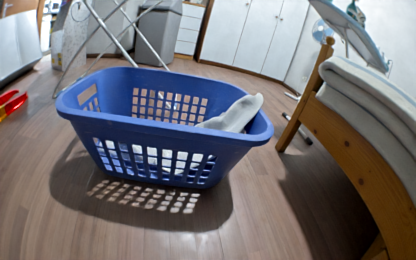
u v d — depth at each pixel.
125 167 0.368
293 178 0.595
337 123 0.416
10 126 0.311
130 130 0.252
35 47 0.757
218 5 1.604
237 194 0.476
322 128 0.482
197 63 2.059
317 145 0.919
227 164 0.373
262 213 0.429
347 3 0.916
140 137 0.292
